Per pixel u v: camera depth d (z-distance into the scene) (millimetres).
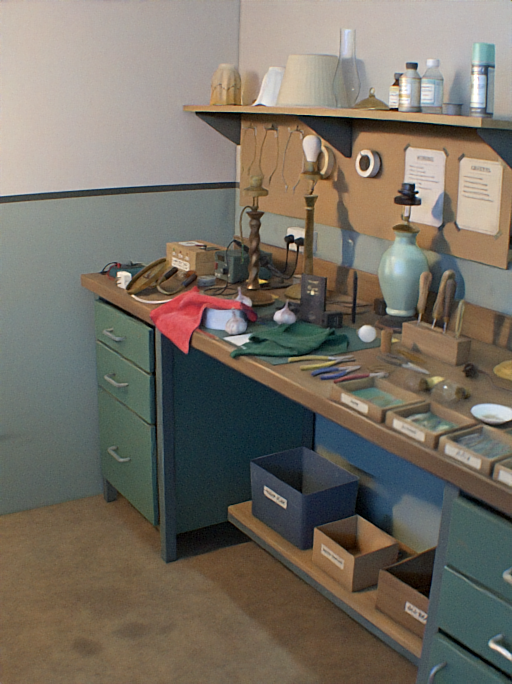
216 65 2935
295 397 1802
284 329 2092
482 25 1977
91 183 2801
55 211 2756
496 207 2021
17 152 2624
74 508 3019
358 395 1709
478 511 1405
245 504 2770
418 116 1908
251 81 2927
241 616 2399
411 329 2047
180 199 3006
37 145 2656
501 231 2022
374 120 2363
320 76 2331
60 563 2639
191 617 2384
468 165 2079
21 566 2602
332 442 2820
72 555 2694
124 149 2834
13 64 2528
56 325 2869
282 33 2721
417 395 1649
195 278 2576
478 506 1423
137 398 2619
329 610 2438
